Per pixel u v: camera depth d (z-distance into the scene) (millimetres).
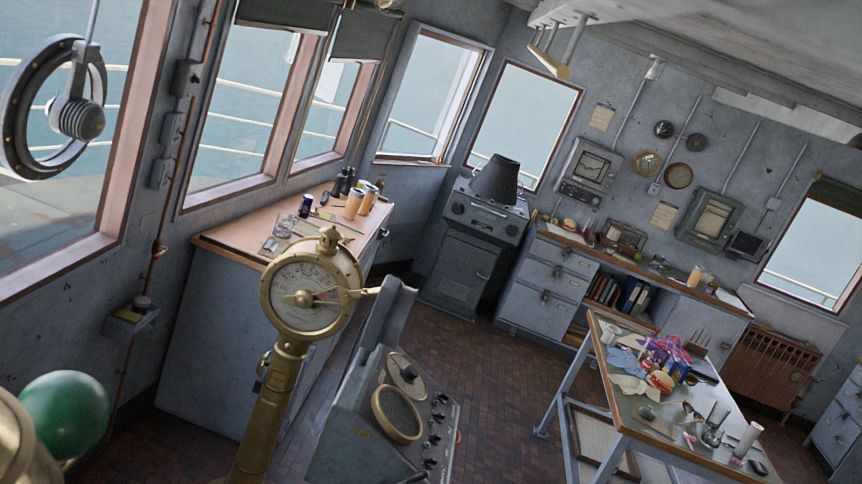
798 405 5520
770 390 5357
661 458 2776
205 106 2408
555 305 5033
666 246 5279
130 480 2620
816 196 4986
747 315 4843
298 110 3208
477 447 3666
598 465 3372
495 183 4877
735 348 5293
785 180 4989
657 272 4975
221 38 2317
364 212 3732
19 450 904
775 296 5248
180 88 2121
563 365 5030
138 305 2422
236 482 2556
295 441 3174
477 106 5157
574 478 3217
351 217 3581
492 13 4760
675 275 5112
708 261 5269
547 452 3873
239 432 3016
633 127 5046
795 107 3522
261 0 2419
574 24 1925
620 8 906
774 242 5147
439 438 1875
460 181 5041
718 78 3539
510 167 4894
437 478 1761
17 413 962
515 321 5115
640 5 811
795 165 4948
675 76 4899
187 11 2044
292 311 2288
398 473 1715
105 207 2149
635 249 5133
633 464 3508
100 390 1318
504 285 5428
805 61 1965
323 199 3665
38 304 1872
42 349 1994
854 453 4757
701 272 4865
